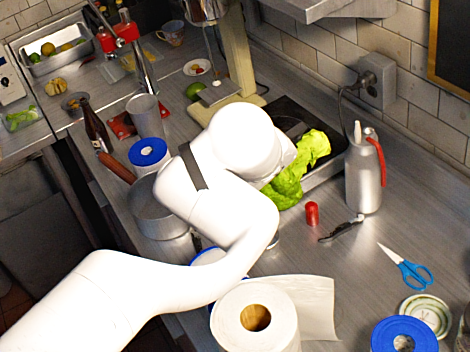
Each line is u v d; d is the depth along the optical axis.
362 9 0.913
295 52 1.401
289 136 0.705
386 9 0.939
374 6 0.922
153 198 1.326
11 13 2.129
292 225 1.131
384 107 1.071
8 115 1.794
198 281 0.455
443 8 0.821
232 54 1.394
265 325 0.747
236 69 1.420
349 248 1.038
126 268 0.448
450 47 0.846
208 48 1.376
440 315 0.853
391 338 0.770
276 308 0.700
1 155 1.683
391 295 0.926
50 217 2.025
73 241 2.144
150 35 2.048
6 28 2.151
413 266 0.950
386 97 1.058
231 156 0.525
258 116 0.526
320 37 1.252
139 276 0.446
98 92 1.824
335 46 1.213
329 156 1.173
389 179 1.143
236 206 0.509
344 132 1.075
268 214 0.504
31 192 2.251
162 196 0.549
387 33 1.012
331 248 1.052
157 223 1.168
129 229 1.271
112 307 0.426
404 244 1.001
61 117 1.767
